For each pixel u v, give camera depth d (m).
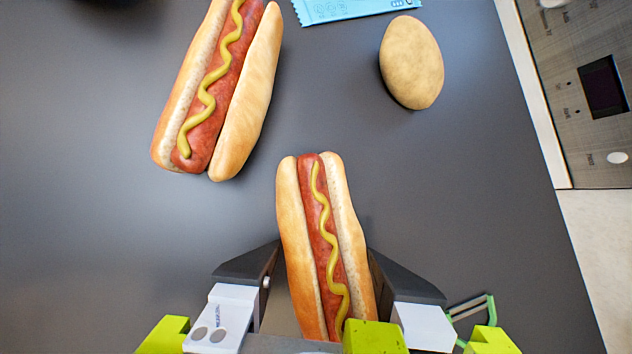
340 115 0.207
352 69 0.217
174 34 0.174
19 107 0.142
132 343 0.144
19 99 0.143
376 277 0.134
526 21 0.373
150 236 0.154
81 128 0.150
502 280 0.239
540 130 0.392
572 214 0.387
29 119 0.143
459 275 0.224
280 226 0.153
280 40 0.168
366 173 0.208
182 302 0.155
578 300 0.270
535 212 0.266
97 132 0.152
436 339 0.088
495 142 0.261
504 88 0.277
